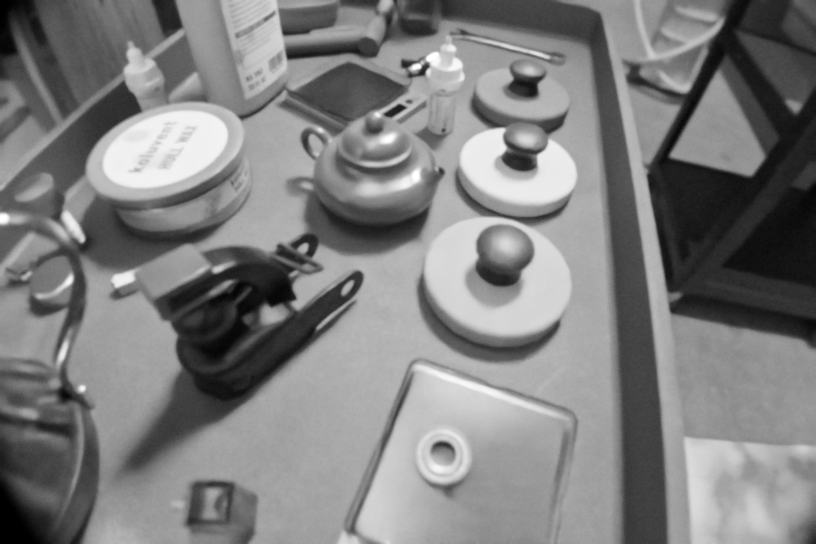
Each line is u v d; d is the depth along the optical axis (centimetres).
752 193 85.5
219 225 34.3
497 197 35.7
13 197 30.1
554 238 35.7
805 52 103.7
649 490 20.5
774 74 89.3
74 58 56.1
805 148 73.0
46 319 27.7
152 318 28.6
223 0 34.7
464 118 46.1
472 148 39.4
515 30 62.1
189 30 36.8
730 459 30.6
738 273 112.0
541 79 44.0
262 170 38.9
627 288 30.0
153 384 25.6
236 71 39.8
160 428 24.0
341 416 25.4
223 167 31.3
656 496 19.6
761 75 87.1
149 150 32.2
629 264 30.5
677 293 114.3
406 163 32.7
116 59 58.7
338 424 25.1
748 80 92.2
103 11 53.3
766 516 27.8
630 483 22.7
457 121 45.7
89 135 36.5
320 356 27.7
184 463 22.9
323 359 27.6
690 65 196.8
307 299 30.4
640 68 214.9
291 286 26.2
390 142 31.3
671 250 119.9
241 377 24.4
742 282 110.0
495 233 28.4
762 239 121.4
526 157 36.1
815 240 123.2
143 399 25.0
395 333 29.1
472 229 32.8
